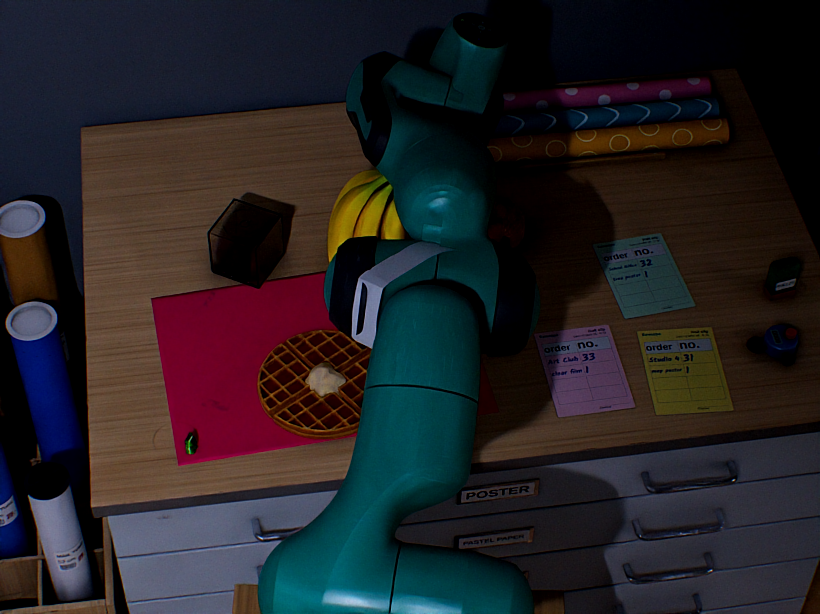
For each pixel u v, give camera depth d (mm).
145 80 2504
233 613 1907
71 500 2520
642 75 2653
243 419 2145
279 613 1498
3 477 2600
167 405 2159
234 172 2460
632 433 2139
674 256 2355
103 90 2505
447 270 1644
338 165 2473
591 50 2597
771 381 2201
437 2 2481
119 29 2425
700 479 2232
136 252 2346
